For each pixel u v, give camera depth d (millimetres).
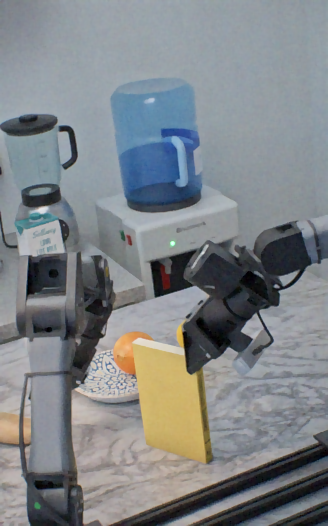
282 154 3106
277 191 3142
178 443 1635
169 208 2621
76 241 2552
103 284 1602
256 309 1430
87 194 2855
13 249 2655
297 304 2151
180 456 1644
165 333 2088
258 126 3036
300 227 1409
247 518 1463
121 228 2640
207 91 2921
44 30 2649
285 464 1559
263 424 1709
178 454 1646
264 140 3061
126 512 1516
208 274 1395
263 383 1843
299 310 2122
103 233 2792
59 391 1332
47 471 1305
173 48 2830
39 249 2261
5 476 1645
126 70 2788
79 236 2577
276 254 1404
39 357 1343
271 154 3088
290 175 3145
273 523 1420
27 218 2286
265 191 3122
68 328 1355
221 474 1583
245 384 1847
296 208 3195
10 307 2289
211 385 1857
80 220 2872
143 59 2800
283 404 1764
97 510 1529
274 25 2950
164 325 2125
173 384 1588
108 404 1832
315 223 1409
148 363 1604
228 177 3046
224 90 2945
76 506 1298
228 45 2904
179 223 2579
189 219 2589
